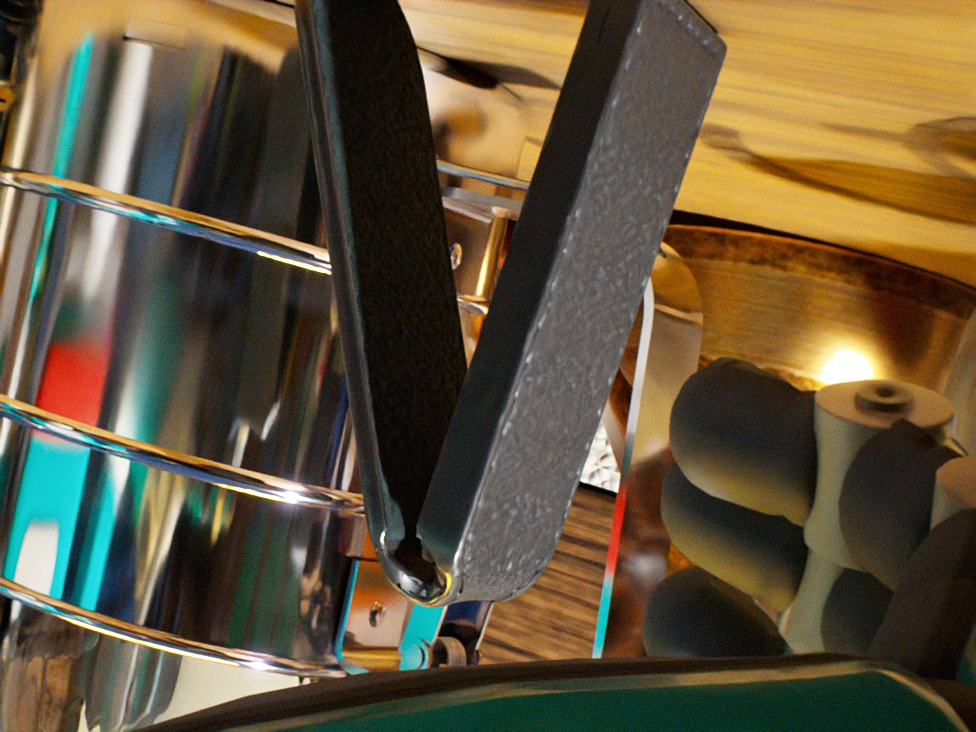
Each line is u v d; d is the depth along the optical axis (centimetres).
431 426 20.6
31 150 28.6
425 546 18.8
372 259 20.0
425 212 21.7
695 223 43.3
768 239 39.6
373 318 19.7
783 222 37.9
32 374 28.0
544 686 6.2
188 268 26.9
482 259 29.5
